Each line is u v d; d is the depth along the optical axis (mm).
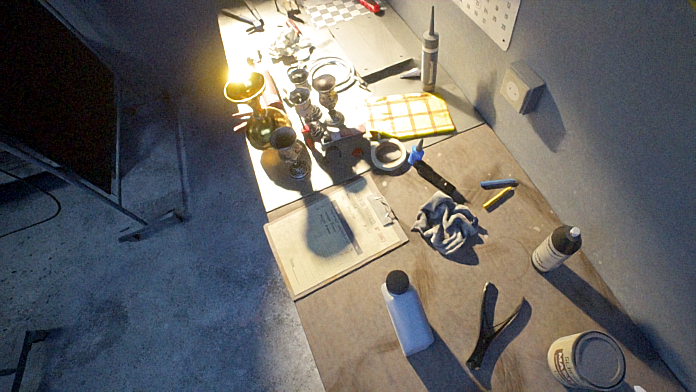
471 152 1024
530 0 695
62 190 2052
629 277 727
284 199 960
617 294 785
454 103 1127
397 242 882
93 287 1717
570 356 620
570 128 742
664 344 695
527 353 733
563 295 797
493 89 979
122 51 2085
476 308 792
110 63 2107
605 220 740
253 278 1737
